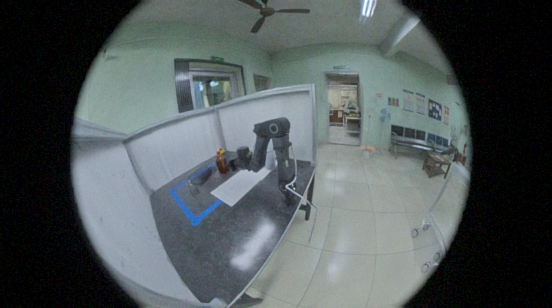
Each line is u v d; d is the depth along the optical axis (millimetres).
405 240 396
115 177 164
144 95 674
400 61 984
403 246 359
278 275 632
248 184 749
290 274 628
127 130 570
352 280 393
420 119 1258
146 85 652
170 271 156
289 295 434
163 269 131
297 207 524
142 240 156
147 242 179
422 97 950
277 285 539
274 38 1903
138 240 131
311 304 311
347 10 526
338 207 1228
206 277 209
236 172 914
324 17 929
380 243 580
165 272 127
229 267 267
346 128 3922
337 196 1402
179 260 242
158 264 130
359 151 2512
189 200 619
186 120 975
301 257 772
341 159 2309
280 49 2552
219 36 1280
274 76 3135
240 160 647
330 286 425
